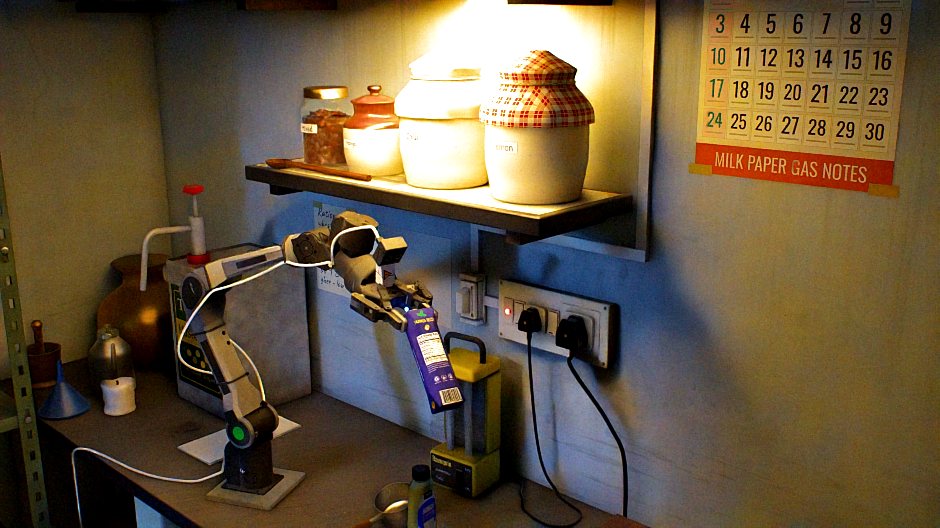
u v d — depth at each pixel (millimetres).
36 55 2296
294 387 2217
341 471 1874
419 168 1594
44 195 2368
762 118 1368
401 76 1877
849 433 1369
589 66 1561
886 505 1351
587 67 1564
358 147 1717
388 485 1699
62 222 2413
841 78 1279
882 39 1233
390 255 1470
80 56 2376
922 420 1292
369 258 1531
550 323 1681
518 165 1440
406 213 1944
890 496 1344
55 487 2385
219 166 2404
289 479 1819
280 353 2169
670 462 1600
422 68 1566
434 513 1603
